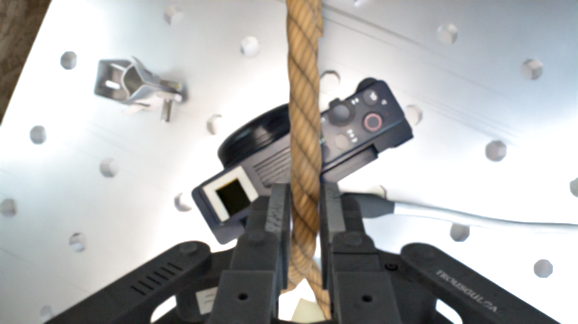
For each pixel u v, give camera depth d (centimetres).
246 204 20.2
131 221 26.6
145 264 11.2
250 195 19.9
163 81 24.0
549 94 24.5
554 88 24.5
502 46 24.7
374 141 19.8
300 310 25.6
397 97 25.2
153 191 26.5
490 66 24.8
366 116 19.4
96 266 26.8
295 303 25.7
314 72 14.0
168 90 23.5
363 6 26.6
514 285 24.6
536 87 24.6
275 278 10.9
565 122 24.4
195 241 12.2
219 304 9.1
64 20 27.0
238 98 26.1
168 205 26.4
